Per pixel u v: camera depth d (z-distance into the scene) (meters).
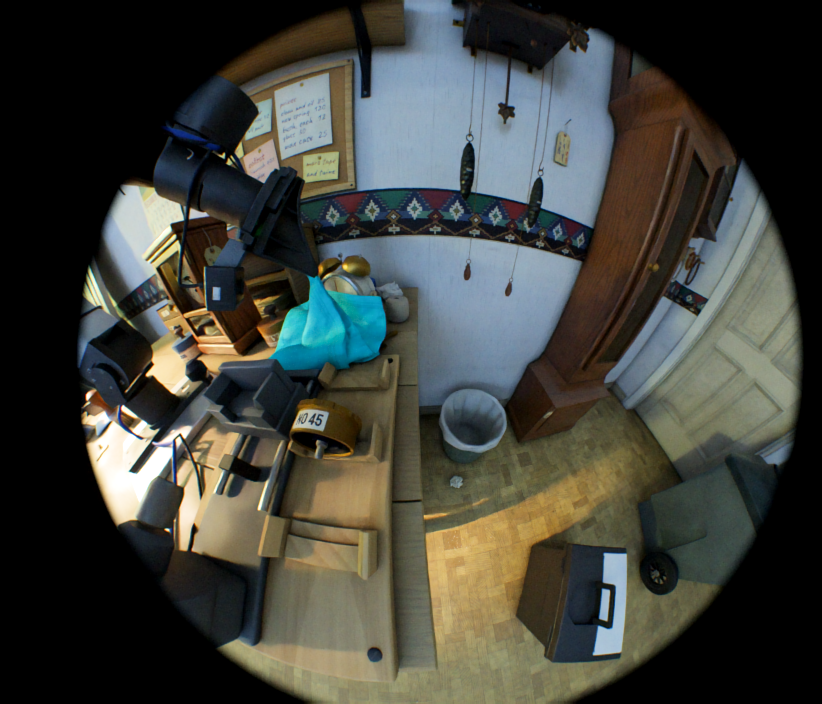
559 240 0.429
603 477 0.659
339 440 0.096
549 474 0.723
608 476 0.657
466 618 0.280
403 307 0.309
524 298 0.570
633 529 0.406
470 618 0.279
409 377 0.222
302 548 0.063
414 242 0.420
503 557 0.457
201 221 0.096
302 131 0.164
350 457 0.120
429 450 0.838
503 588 0.360
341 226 0.358
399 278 0.485
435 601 0.333
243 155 0.143
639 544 0.340
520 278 0.518
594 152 0.226
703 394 0.454
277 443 0.115
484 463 0.790
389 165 0.277
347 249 0.402
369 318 0.263
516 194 0.343
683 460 0.510
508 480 0.719
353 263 0.217
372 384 0.181
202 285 0.089
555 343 0.673
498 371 0.822
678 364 0.639
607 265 0.374
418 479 0.131
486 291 0.543
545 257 0.469
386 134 0.223
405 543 0.091
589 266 0.444
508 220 0.393
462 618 0.281
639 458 0.691
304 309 0.246
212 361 0.212
